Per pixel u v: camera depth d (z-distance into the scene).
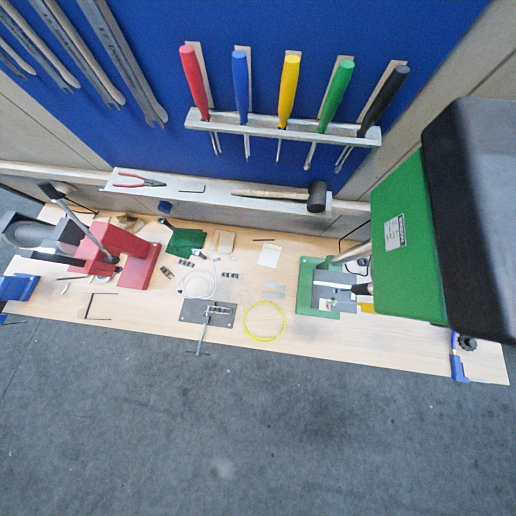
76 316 0.810
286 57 0.235
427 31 0.212
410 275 0.259
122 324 0.802
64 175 0.609
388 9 0.200
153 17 0.231
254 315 0.817
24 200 1.985
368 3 0.198
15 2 0.234
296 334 0.795
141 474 1.308
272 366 1.521
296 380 1.492
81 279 0.860
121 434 1.377
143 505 1.259
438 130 0.240
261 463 1.331
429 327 0.807
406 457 1.348
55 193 0.427
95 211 0.970
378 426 1.403
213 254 0.903
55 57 0.289
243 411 1.426
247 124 0.359
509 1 0.191
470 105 0.215
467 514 1.257
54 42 0.270
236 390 1.467
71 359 1.526
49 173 0.609
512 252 0.159
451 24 0.205
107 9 0.229
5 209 1.950
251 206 0.519
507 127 0.205
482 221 0.176
